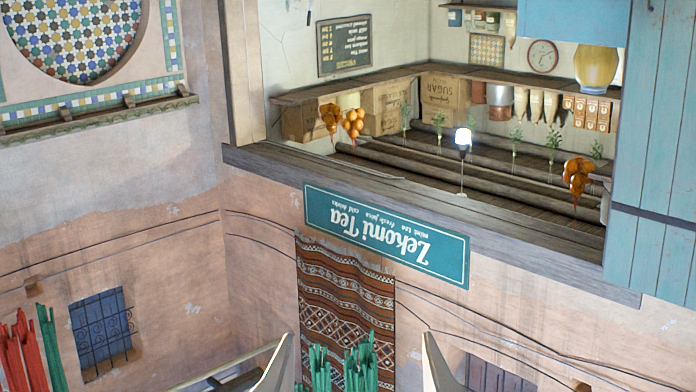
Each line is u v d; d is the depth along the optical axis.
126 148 4.444
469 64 5.583
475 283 3.476
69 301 4.414
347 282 4.100
